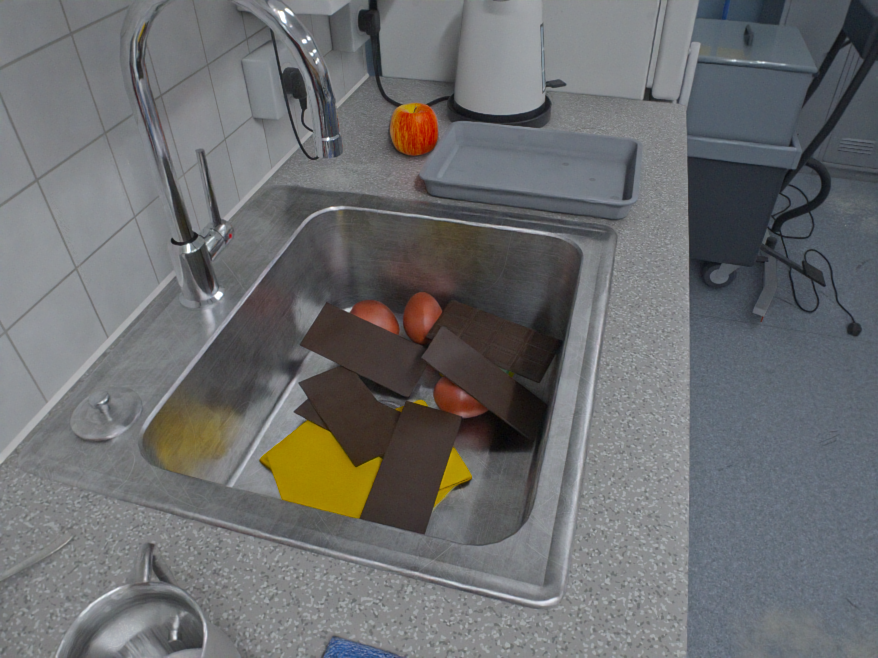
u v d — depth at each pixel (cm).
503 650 46.1
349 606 48.8
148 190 73.9
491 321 91.1
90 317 68.3
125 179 69.9
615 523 53.7
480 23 99.9
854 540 150.5
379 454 77.7
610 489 56.2
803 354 198.3
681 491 55.8
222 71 83.5
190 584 50.2
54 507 55.6
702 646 133.5
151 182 74.1
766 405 183.2
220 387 74.1
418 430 79.6
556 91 124.4
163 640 44.4
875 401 183.1
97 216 66.9
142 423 62.5
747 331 206.8
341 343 90.8
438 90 123.8
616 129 109.7
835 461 167.9
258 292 79.7
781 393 186.4
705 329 207.9
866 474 164.4
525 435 80.4
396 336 91.0
